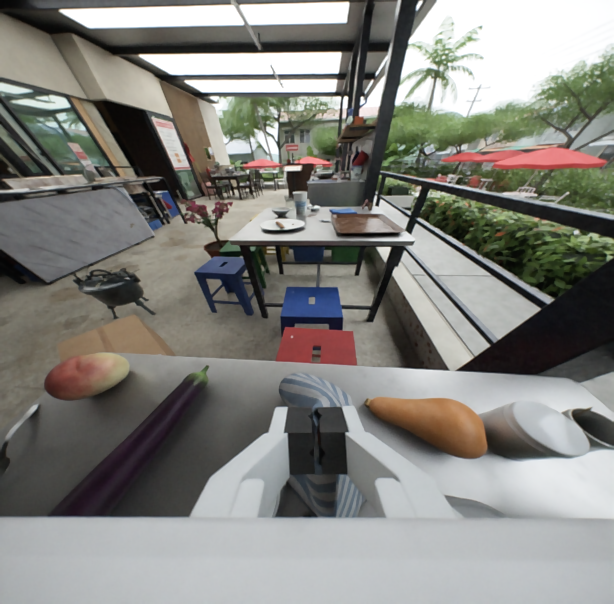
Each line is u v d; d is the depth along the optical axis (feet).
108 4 8.150
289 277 6.160
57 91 10.523
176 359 1.169
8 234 5.314
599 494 0.661
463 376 1.028
